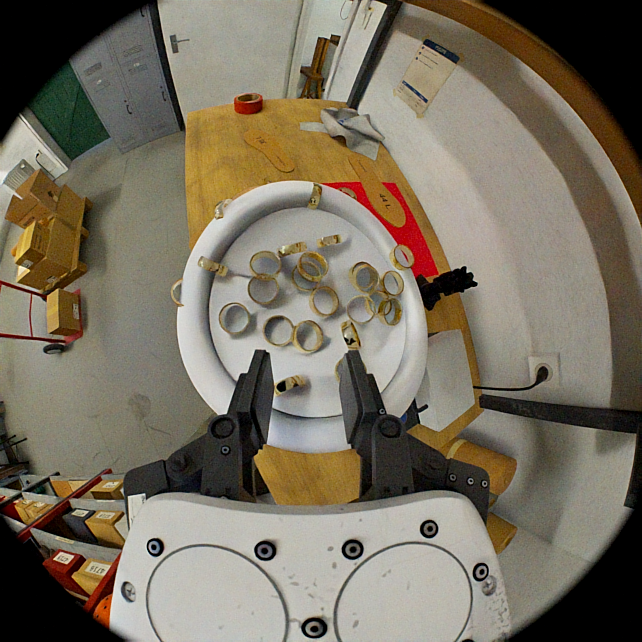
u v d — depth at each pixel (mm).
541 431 309
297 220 138
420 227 516
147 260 1117
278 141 456
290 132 469
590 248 150
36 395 699
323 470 385
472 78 168
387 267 168
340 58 426
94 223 1005
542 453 295
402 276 164
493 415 483
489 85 151
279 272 132
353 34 283
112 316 1019
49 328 680
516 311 367
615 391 120
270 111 469
